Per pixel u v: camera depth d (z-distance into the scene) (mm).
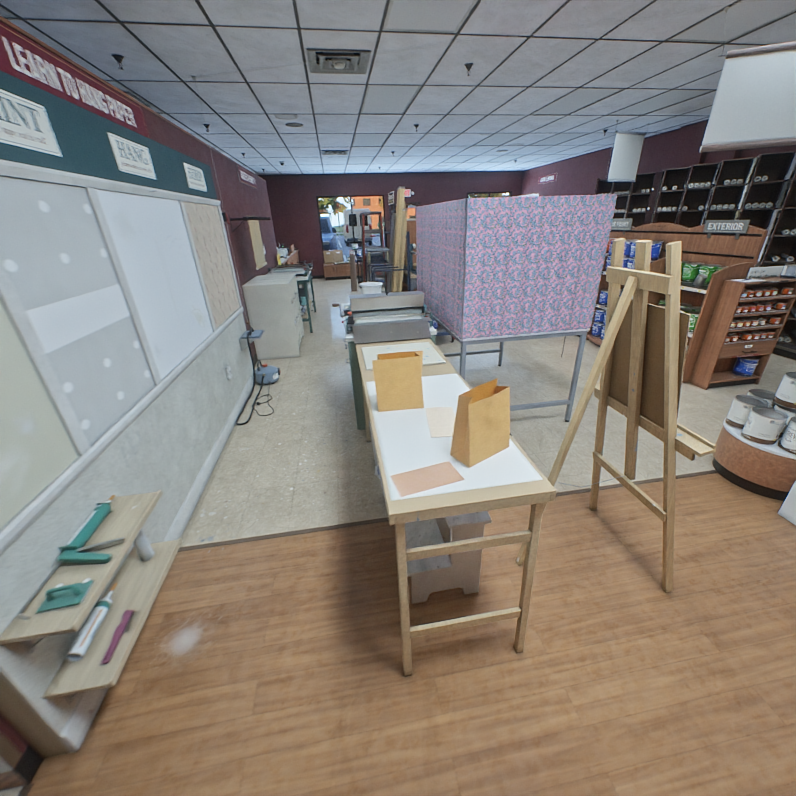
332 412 3616
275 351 5063
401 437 1543
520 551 1950
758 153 5378
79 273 1602
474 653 1579
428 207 3230
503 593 1825
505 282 2627
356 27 2745
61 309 1477
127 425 1808
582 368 4438
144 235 2186
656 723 1344
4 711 1176
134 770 1272
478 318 2705
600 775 1224
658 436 1566
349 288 10256
